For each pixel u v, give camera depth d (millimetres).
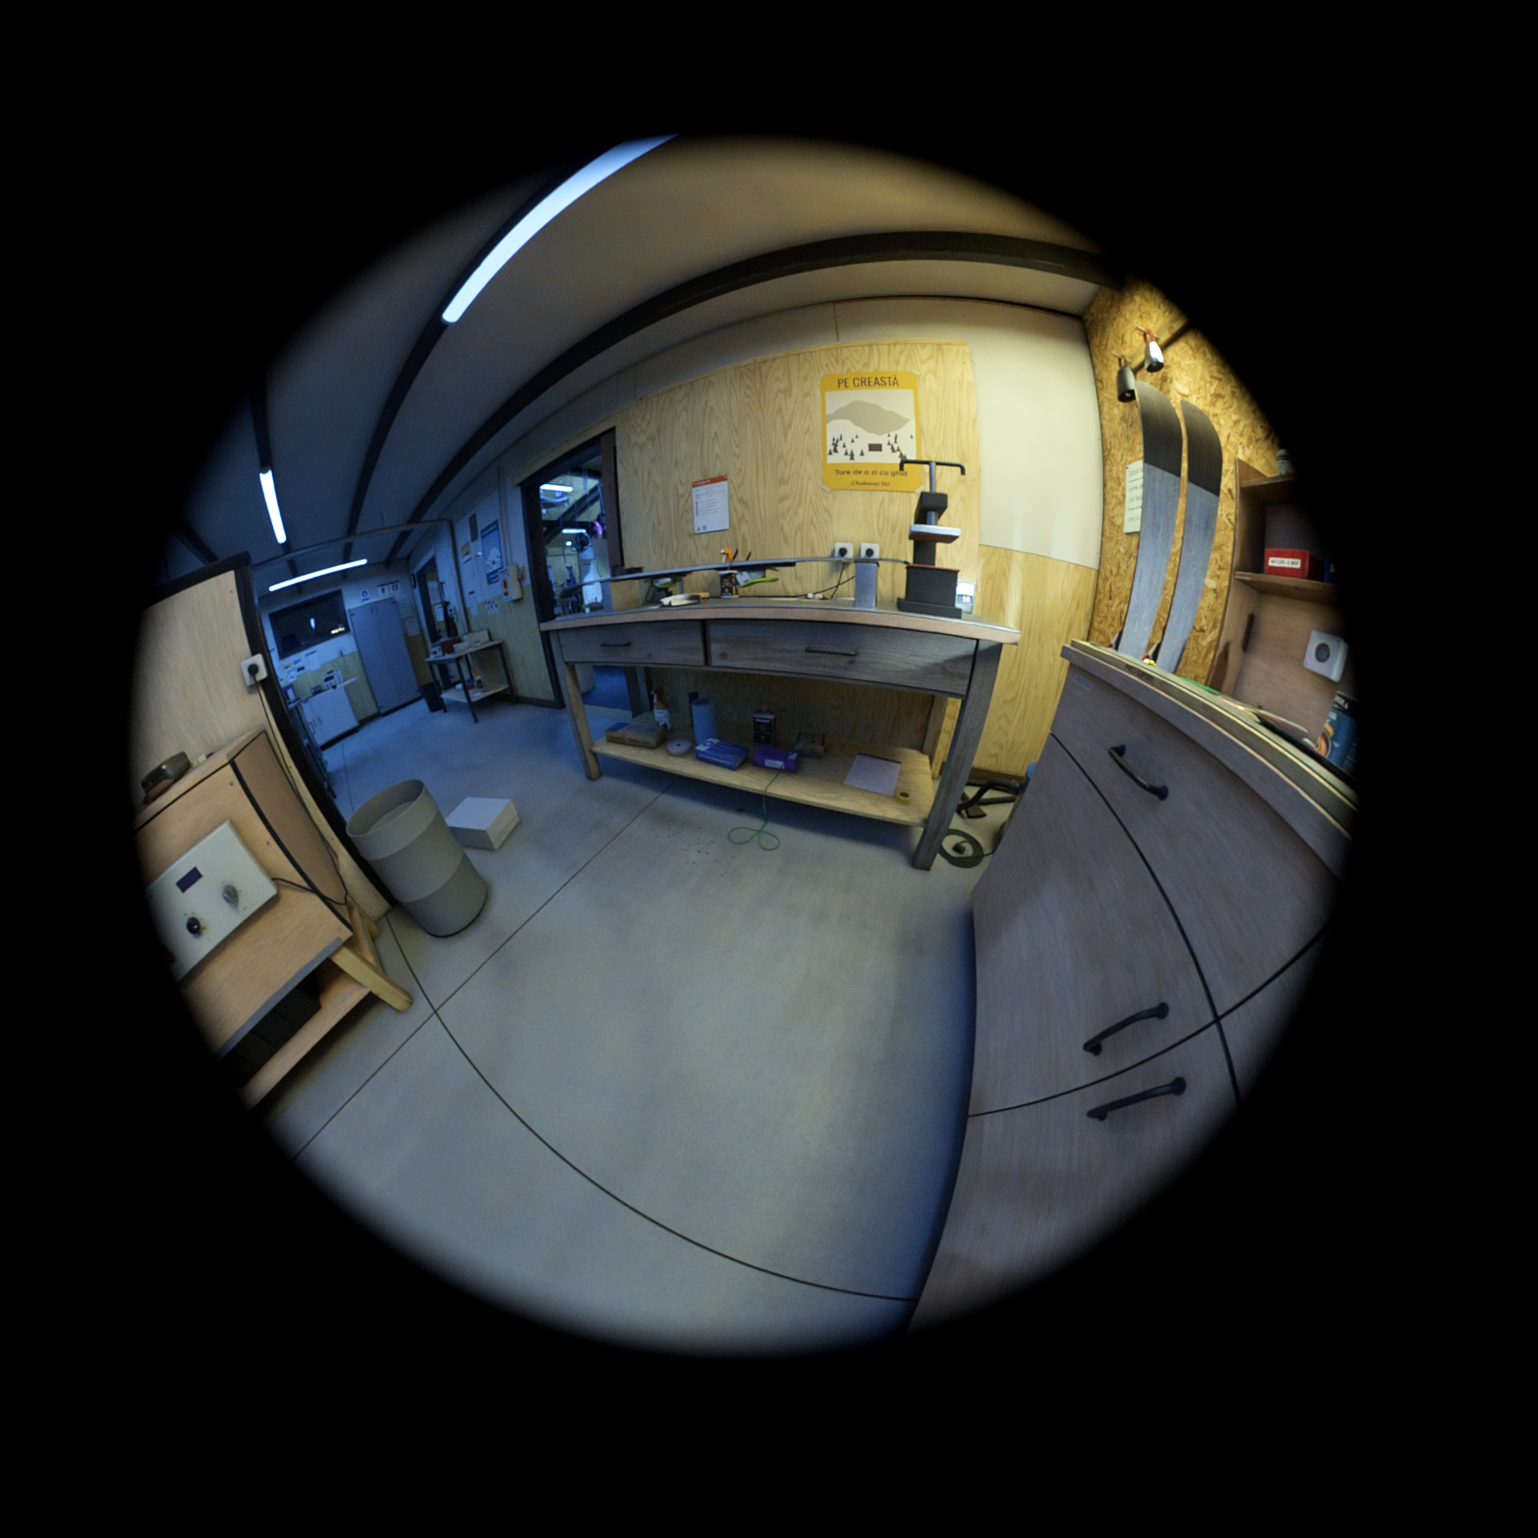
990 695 740
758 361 934
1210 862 120
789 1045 613
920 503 676
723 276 507
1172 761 206
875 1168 309
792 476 1211
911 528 694
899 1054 547
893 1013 650
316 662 2398
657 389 1212
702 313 777
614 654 1246
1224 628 219
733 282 523
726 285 539
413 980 613
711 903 1037
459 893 827
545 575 2365
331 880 470
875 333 713
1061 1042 238
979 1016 512
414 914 709
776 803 1518
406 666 3685
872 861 1157
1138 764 276
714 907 1022
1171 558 402
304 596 1943
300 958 256
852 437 1014
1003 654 1240
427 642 4071
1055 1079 201
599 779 1755
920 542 894
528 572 2281
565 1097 454
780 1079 535
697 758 1508
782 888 1083
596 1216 205
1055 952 361
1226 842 103
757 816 1441
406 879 658
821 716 1736
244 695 291
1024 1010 369
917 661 799
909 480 1020
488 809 1288
